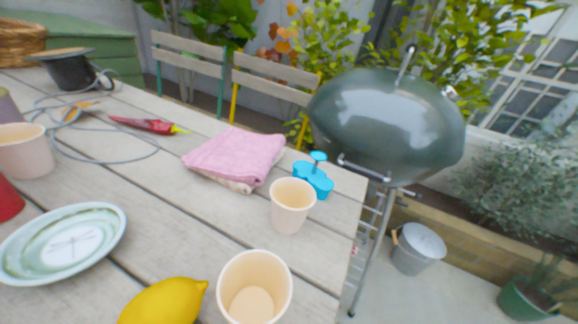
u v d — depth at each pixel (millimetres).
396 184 569
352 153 520
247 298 209
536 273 890
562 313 1047
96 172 320
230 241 264
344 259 271
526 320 946
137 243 241
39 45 617
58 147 345
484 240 1042
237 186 329
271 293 214
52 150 342
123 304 193
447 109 490
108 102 514
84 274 207
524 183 1020
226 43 1283
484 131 1186
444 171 1343
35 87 514
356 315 889
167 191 313
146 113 501
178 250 243
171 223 270
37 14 1216
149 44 1892
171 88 1808
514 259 1023
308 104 651
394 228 1231
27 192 271
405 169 500
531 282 1001
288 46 1316
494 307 1025
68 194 279
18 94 470
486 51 731
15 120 302
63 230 230
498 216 1044
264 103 1672
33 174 288
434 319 931
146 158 366
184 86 1548
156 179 329
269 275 207
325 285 239
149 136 424
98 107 485
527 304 910
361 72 567
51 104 460
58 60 477
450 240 1118
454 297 1035
